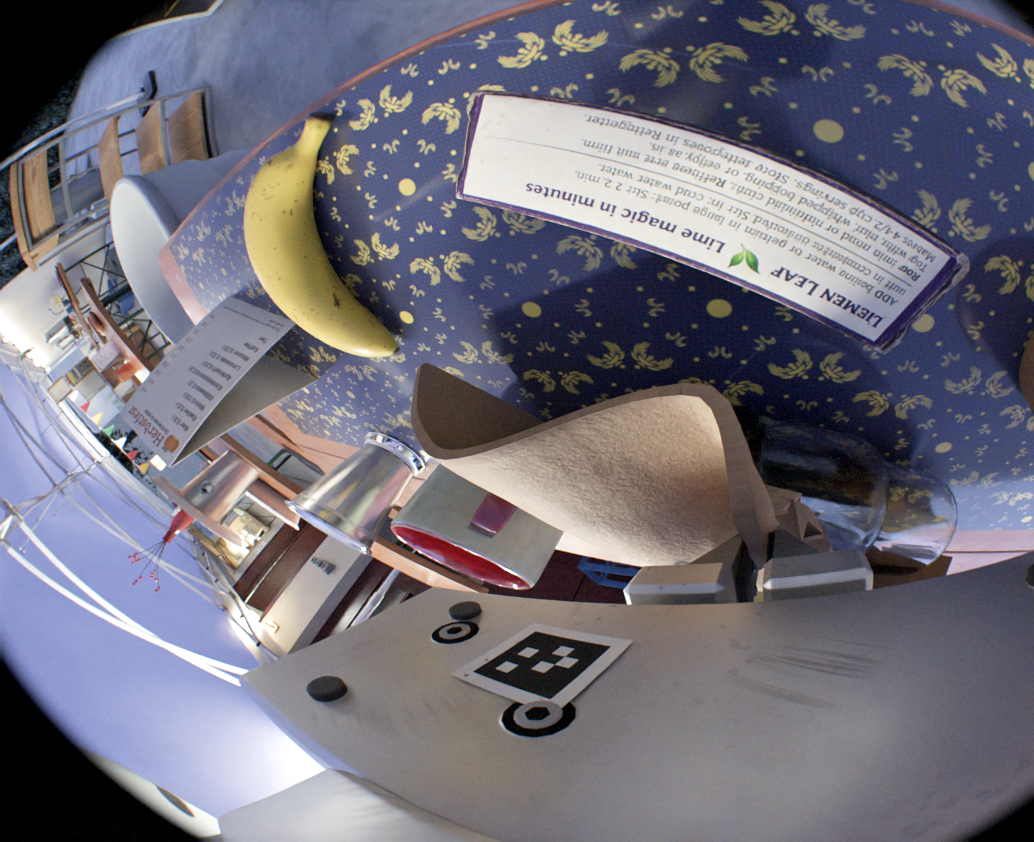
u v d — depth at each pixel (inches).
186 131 26.63
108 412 169.78
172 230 12.41
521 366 7.82
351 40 18.28
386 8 14.63
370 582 103.02
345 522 10.17
